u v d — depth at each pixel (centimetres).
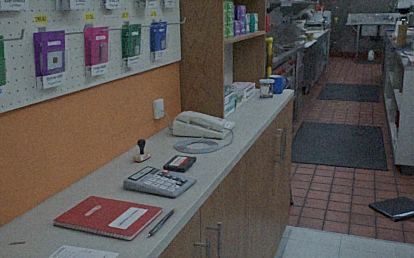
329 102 647.0
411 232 275.3
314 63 683.4
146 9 157.0
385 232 275.6
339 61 1113.9
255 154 175.0
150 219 100.6
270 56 370.9
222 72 185.5
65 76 117.2
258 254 195.6
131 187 119.2
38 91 107.8
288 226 285.2
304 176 368.7
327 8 1184.6
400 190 337.1
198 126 166.8
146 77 163.9
